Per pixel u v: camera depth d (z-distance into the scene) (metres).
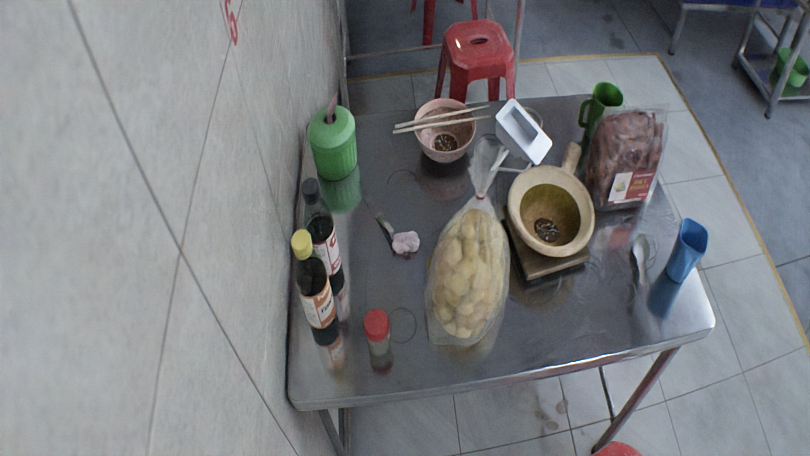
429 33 2.590
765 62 2.397
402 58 2.586
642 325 0.828
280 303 0.841
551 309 0.861
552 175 0.943
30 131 0.228
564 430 1.451
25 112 0.223
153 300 0.377
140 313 0.351
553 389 1.532
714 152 2.120
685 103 2.331
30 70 0.228
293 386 0.796
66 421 0.237
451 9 2.859
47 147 0.245
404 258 0.939
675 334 0.811
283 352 0.826
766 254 1.764
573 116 1.154
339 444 1.041
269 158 0.846
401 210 1.007
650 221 0.962
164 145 0.422
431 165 1.076
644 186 0.930
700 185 2.004
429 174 1.061
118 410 0.299
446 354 0.822
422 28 2.747
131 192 0.353
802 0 1.859
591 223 0.860
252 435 0.602
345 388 0.793
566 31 2.707
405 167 1.075
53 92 0.252
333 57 2.151
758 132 2.198
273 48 0.928
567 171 0.934
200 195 0.507
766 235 1.821
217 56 0.589
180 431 0.396
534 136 0.993
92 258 0.289
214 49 0.578
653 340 0.809
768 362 1.493
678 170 2.061
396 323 0.860
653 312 0.841
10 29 0.208
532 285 0.892
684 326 0.818
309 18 1.455
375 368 0.812
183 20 0.478
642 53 2.584
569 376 1.553
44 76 0.242
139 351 0.342
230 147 0.627
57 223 0.251
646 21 2.785
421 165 1.077
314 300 0.771
